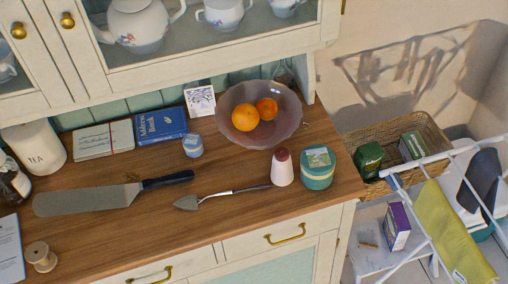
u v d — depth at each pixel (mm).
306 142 1349
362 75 1677
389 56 1648
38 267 1139
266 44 1042
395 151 1794
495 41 1778
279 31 1029
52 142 1252
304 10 1133
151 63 985
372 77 1704
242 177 1284
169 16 1128
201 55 1007
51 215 1165
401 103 1883
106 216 1223
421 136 1807
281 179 1243
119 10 973
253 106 1328
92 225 1209
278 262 1494
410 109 1935
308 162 1205
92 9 1128
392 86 1781
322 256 1551
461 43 1722
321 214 1318
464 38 1707
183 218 1216
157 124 1372
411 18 1543
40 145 1219
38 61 894
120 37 997
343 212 1359
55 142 1266
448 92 1931
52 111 1018
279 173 1227
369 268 1803
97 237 1190
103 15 1133
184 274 1320
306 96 1415
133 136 1356
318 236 1427
